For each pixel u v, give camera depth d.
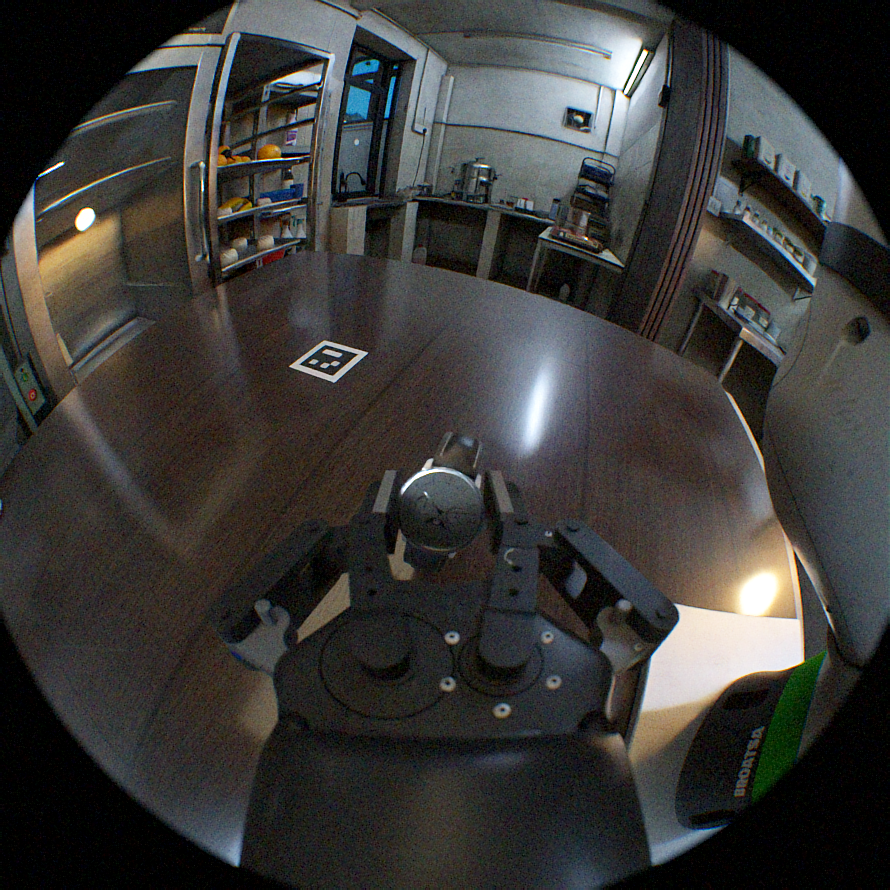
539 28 0.645
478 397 0.322
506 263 3.256
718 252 0.890
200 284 0.547
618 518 0.235
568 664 0.056
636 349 0.504
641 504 0.248
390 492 0.130
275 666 0.053
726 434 0.365
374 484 0.144
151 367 0.293
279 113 0.797
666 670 0.130
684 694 0.113
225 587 0.152
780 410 0.066
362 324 0.405
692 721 0.094
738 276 0.899
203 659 0.112
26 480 0.105
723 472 0.298
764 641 0.125
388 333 0.394
